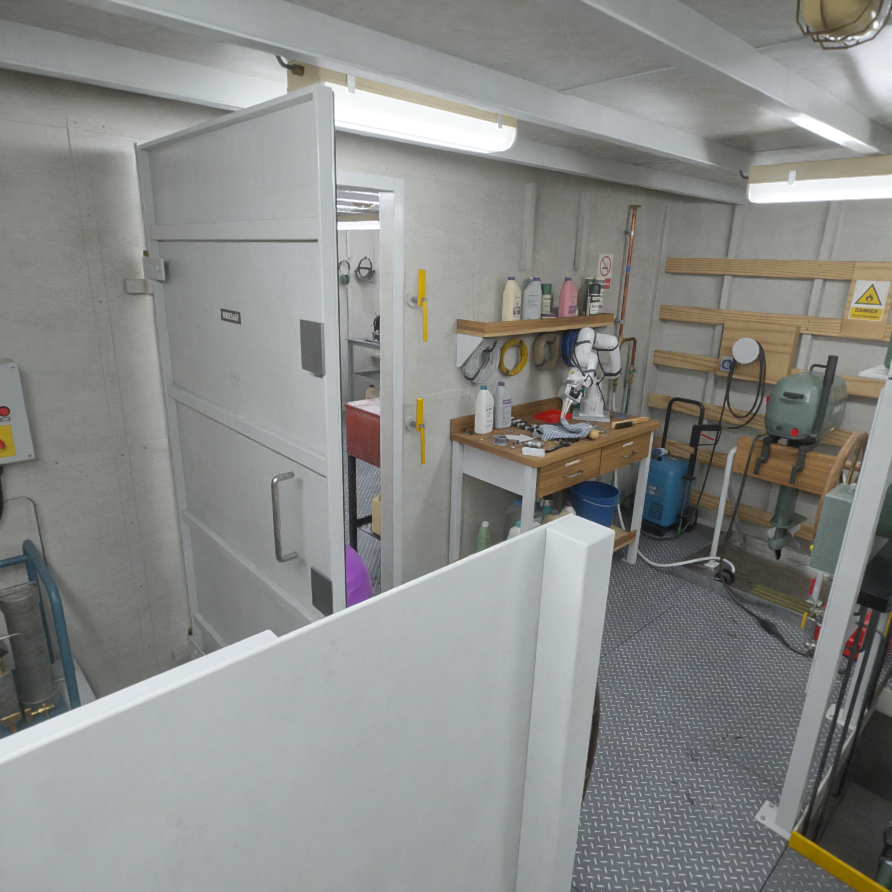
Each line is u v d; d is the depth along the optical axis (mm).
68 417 1808
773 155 2404
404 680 512
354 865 527
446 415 2892
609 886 1690
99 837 358
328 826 492
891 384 1454
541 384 3336
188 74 1430
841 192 1992
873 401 3296
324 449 1278
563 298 3056
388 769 527
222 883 430
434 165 2491
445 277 2678
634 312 3806
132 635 2104
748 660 2675
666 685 2501
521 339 3129
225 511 1777
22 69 1237
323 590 1329
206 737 392
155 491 2038
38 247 1659
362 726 490
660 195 3684
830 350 3402
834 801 2372
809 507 3636
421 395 2751
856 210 3194
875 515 1529
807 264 3329
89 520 1918
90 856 357
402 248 2468
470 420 2986
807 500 3637
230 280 1464
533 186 2836
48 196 1647
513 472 2733
